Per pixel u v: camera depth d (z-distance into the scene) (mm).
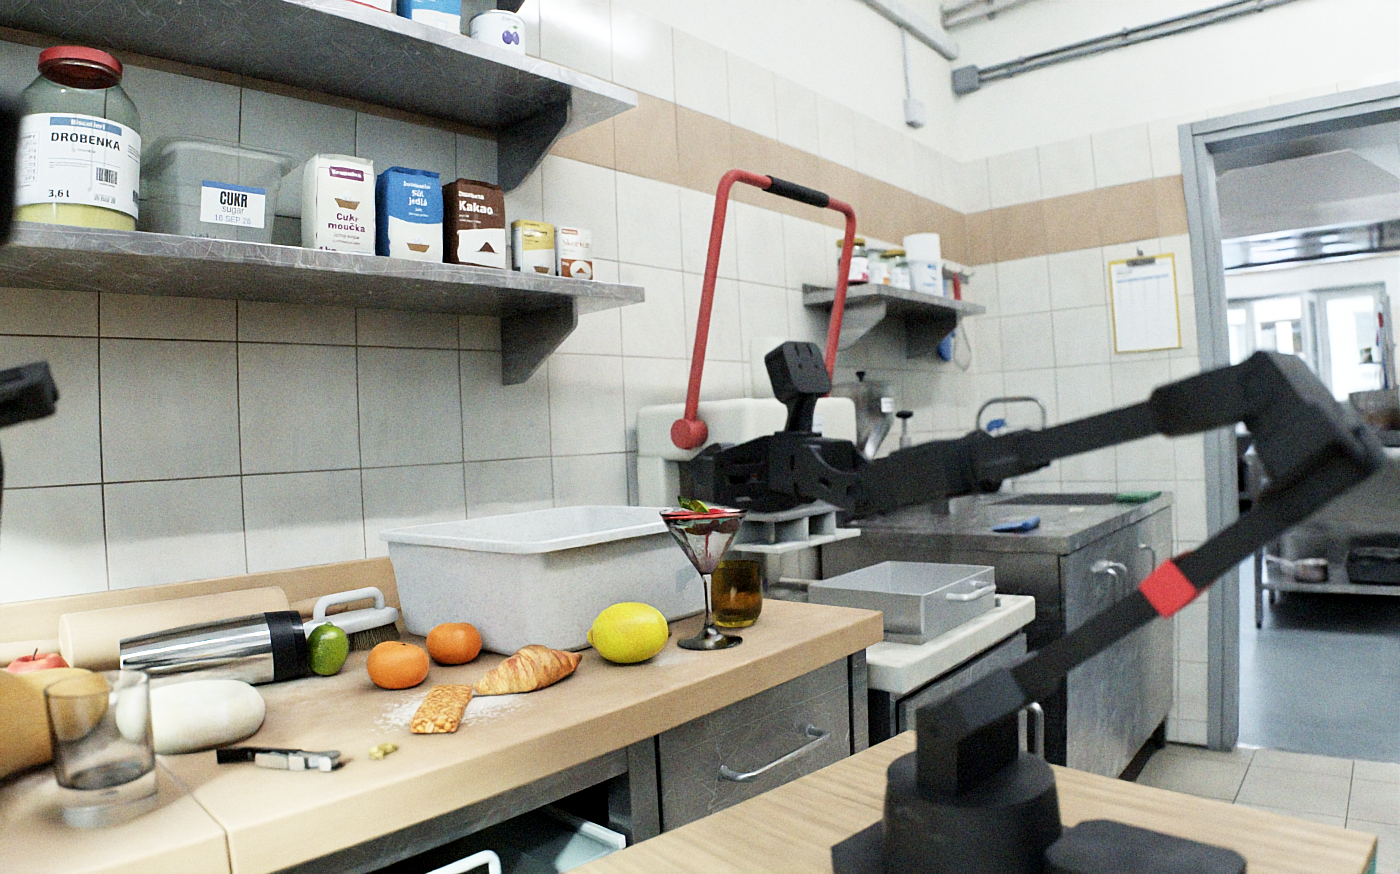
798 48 2420
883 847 618
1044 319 3010
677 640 1120
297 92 1316
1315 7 2354
